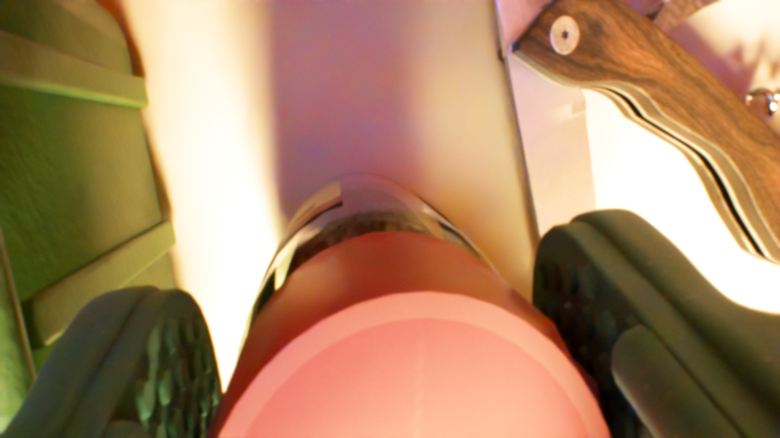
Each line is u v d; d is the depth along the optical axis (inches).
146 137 5.37
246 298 5.67
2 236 2.44
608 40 5.04
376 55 5.54
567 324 2.34
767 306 6.42
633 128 5.96
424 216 5.80
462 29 5.62
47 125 3.26
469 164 5.79
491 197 5.86
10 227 2.71
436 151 5.73
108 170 4.10
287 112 5.50
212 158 5.47
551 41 4.98
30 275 2.82
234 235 5.58
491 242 5.92
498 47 5.68
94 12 4.39
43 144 3.17
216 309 5.65
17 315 2.41
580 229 2.31
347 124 5.59
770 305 6.42
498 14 5.24
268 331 1.99
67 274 3.19
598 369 2.06
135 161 4.75
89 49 4.11
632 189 6.05
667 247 2.07
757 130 5.32
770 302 6.42
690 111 5.22
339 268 2.06
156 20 5.26
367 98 5.58
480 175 5.82
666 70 5.14
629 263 2.02
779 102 6.14
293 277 2.38
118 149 4.38
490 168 5.82
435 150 5.73
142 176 4.88
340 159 5.62
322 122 5.56
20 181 2.86
